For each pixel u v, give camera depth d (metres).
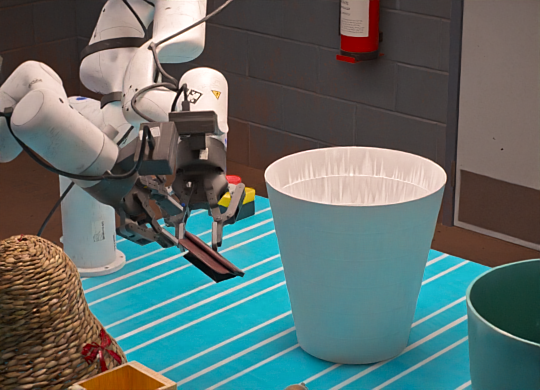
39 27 6.192
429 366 2.036
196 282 2.343
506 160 4.813
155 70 2.272
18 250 1.877
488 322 1.794
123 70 2.239
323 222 1.924
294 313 2.073
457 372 2.017
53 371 1.865
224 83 2.026
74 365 1.884
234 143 5.794
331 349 2.038
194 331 2.154
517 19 4.627
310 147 5.480
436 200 1.971
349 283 1.967
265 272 2.385
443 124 4.972
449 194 5.021
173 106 1.914
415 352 2.081
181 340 2.123
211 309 2.235
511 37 4.663
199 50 2.152
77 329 1.904
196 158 1.932
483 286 1.770
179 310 2.231
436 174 2.071
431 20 4.883
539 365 1.575
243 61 5.623
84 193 2.327
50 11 6.217
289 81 5.465
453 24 4.807
